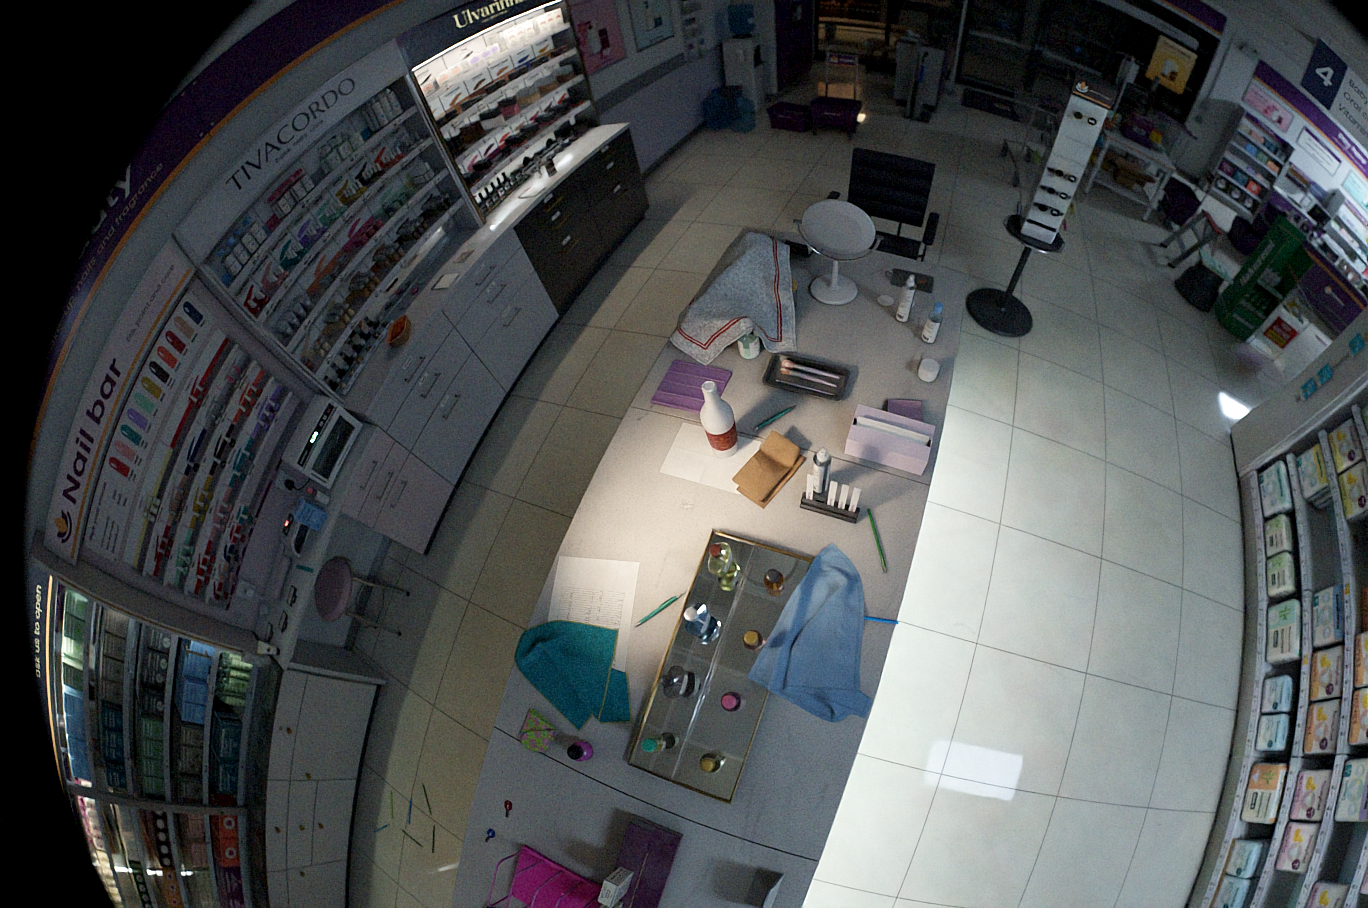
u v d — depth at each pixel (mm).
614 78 2244
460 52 1063
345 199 1079
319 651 1631
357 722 1702
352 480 1504
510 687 1095
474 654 2019
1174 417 2428
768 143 3470
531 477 2324
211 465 905
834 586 1174
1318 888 710
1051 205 1756
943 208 3066
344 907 1357
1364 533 1289
